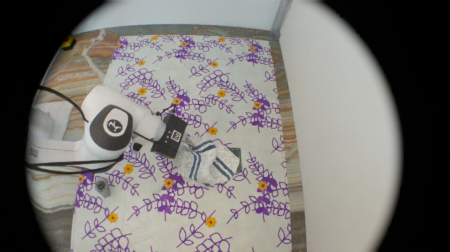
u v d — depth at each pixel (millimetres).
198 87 729
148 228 559
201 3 736
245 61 787
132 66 748
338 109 446
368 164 344
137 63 754
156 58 767
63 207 557
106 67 742
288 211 600
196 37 819
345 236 395
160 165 623
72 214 553
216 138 666
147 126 415
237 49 808
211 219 580
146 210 576
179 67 756
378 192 311
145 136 428
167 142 468
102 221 555
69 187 580
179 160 633
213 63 773
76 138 636
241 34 845
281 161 653
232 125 686
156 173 614
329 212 469
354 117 388
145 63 755
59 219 543
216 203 596
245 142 668
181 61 767
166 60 765
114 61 753
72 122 654
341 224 416
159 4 731
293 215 598
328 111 491
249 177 628
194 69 757
